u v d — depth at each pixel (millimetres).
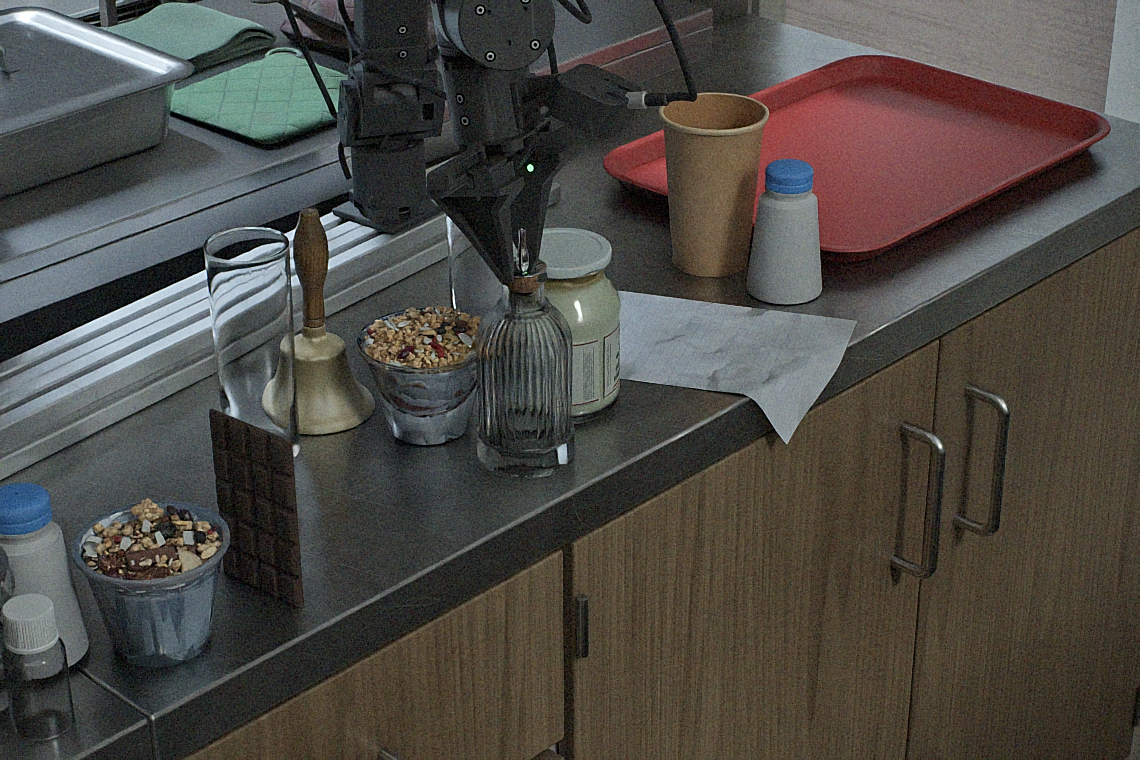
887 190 1979
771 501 1711
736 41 2352
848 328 1740
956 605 1994
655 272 1837
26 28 1971
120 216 1749
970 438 1911
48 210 1761
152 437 1594
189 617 1323
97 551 1322
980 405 1905
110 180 1815
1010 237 1895
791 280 1771
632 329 1742
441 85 1777
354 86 1763
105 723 1290
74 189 1799
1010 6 3548
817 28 3847
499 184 1426
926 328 1795
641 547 1604
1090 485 2116
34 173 1790
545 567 1527
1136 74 3334
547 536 1516
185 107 1936
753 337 1728
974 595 2014
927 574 1853
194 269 1850
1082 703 2270
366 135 1774
